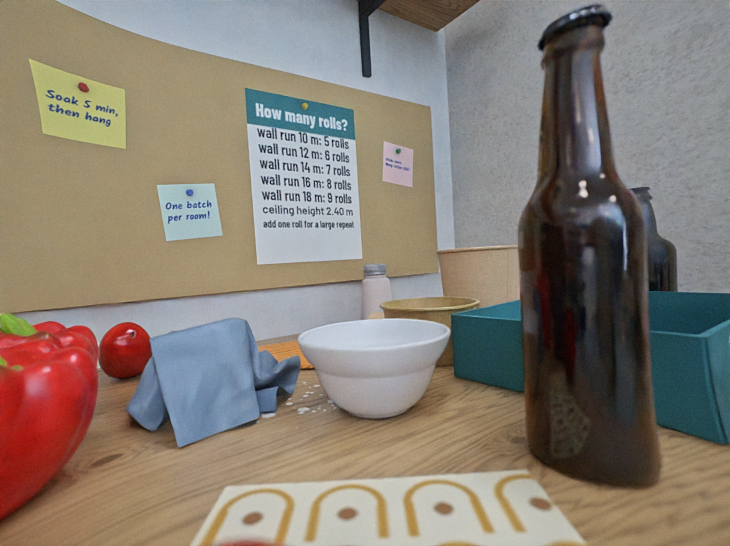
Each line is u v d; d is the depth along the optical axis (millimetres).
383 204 743
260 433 271
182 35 553
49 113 462
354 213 704
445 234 857
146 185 515
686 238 537
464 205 843
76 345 304
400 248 767
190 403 271
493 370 338
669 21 554
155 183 522
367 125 722
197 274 551
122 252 499
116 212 496
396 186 761
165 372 272
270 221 613
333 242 678
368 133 723
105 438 278
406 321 354
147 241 516
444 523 167
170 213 532
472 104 808
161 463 236
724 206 512
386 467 217
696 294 423
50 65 467
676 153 541
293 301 648
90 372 230
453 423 269
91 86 483
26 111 454
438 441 244
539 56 684
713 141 518
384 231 744
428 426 267
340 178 687
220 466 229
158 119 524
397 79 780
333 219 679
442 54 854
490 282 485
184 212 542
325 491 196
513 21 720
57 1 476
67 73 473
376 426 272
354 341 354
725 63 518
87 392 223
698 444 233
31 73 459
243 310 600
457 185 855
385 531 164
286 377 349
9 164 445
